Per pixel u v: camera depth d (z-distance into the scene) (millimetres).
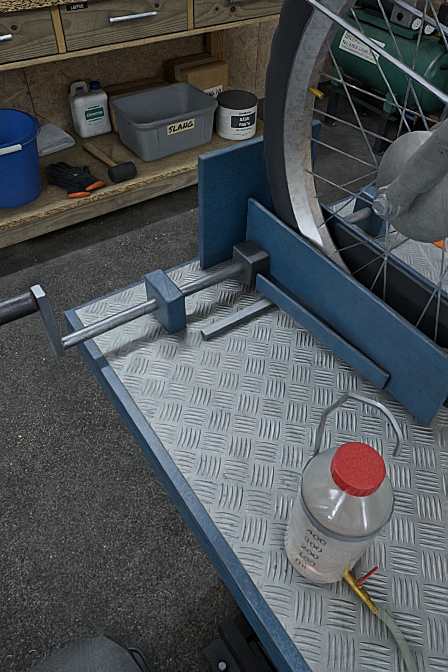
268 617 477
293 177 665
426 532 535
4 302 553
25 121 1740
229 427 616
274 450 596
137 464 1353
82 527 1233
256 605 484
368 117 2865
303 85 589
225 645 1066
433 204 466
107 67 2166
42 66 2015
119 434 1414
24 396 1491
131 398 643
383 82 2379
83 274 1870
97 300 763
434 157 398
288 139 639
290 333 726
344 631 469
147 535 1225
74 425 1429
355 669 449
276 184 686
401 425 626
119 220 2110
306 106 608
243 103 2088
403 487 569
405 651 460
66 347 643
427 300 620
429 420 599
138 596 1132
